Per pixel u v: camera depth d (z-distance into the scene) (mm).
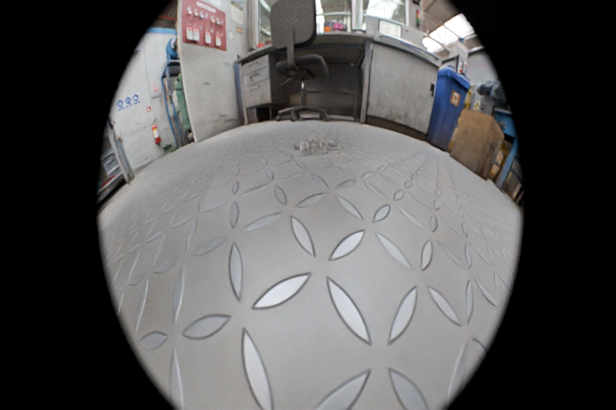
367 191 112
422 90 701
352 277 54
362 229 77
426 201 100
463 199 105
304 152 205
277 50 596
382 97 929
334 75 1237
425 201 100
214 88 954
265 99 1063
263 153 212
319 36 625
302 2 334
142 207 89
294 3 343
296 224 81
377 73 815
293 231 77
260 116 1585
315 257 63
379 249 64
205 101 899
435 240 62
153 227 64
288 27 465
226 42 802
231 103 1309
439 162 287
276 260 61
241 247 66
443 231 66
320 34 601
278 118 1022
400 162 197
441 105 681
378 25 660
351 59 969
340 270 57
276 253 65
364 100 857
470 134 366
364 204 97
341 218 85
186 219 79
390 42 569
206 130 1036
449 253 50
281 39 528
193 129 862
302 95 921
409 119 926
